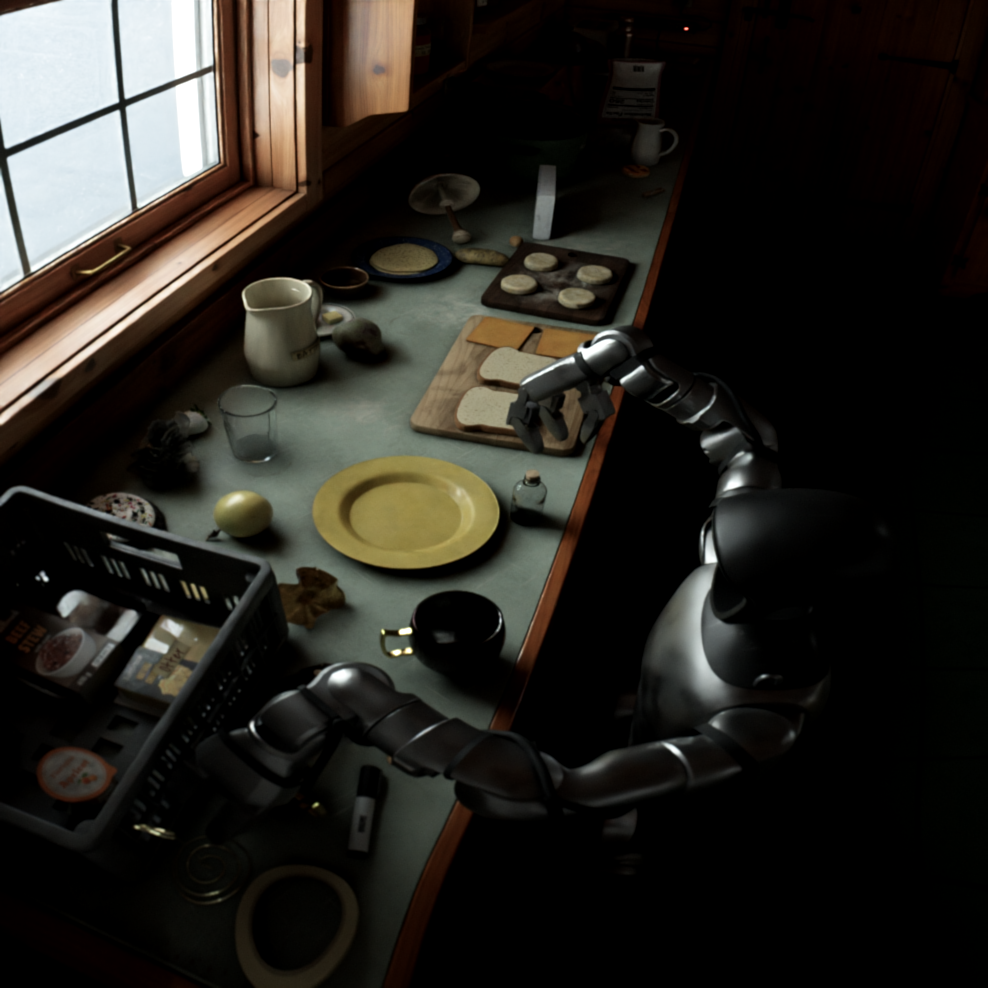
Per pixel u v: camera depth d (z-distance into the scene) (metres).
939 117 3.498
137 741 0.597
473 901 0.930
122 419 1.099
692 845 1.066
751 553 0.544
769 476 0.853
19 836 0.454
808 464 2.296
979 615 1.688
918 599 1.764
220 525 0.918
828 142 3.658
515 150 2.008
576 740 0.937
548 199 1.775
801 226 3.853
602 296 1.569
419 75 1.691
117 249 1.230
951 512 2.083
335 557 0.929
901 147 3.592
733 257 3.580
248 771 0.465
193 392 1.217
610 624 1.705
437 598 0.796
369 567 0.919
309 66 1.469
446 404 1.223
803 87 3.581
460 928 0.883
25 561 0.834
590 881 0.815
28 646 0.660
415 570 0.921
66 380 0.971
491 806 0.425
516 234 1.838
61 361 0.986
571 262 1.693
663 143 2.488
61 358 0.992
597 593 1.800
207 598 0.829
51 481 0.949
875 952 0.868
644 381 0.919
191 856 0.476
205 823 0.515
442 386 1.266
